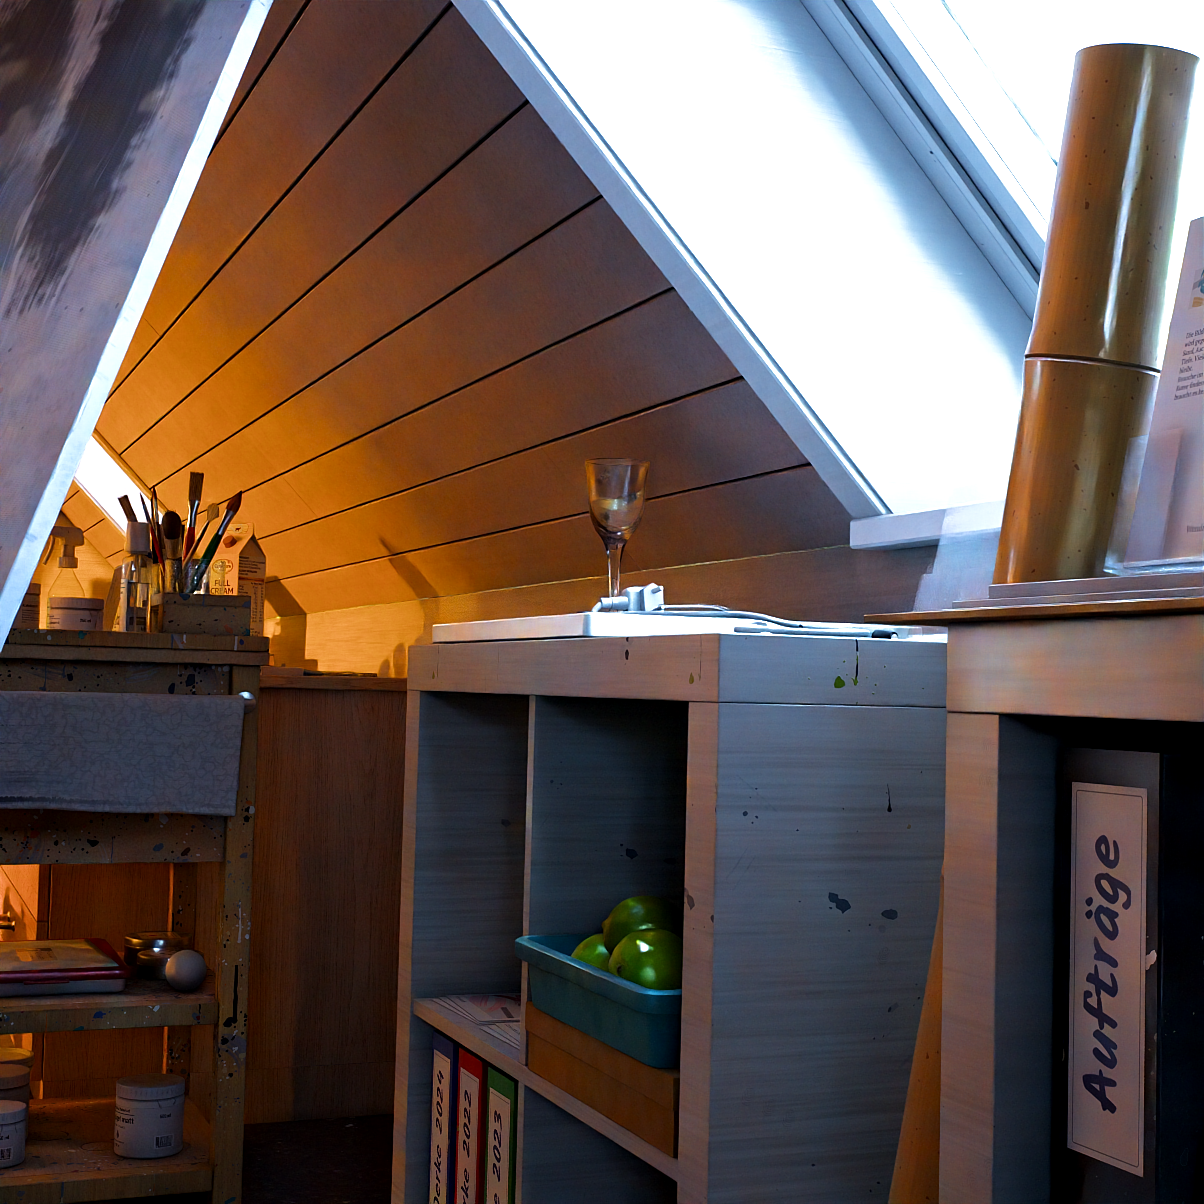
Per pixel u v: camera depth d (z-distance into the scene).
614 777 1.625
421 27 1.748
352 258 2.332
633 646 1.383
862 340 1.735
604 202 1.728
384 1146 2.812
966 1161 0.941
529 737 1.607
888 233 1.751
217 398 3.374
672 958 1.367
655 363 1.898
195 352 3.252
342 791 3.007
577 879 1.607
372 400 2.693
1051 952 0.939
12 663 2.317
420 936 1.910
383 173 2.064
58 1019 2.316
